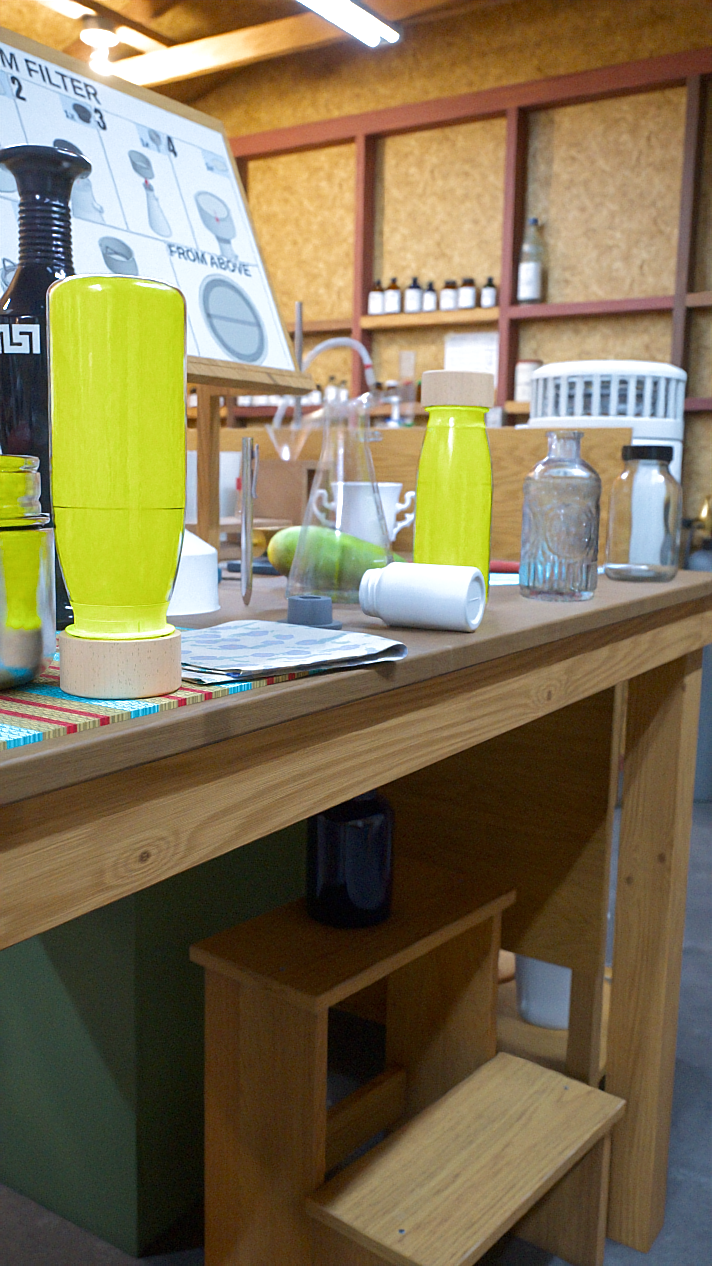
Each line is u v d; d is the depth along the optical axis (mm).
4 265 905
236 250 1191
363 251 4085
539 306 3722
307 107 4236
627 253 3627
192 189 1157
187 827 537
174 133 1160
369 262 4126
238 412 4477
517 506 1521
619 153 3604
